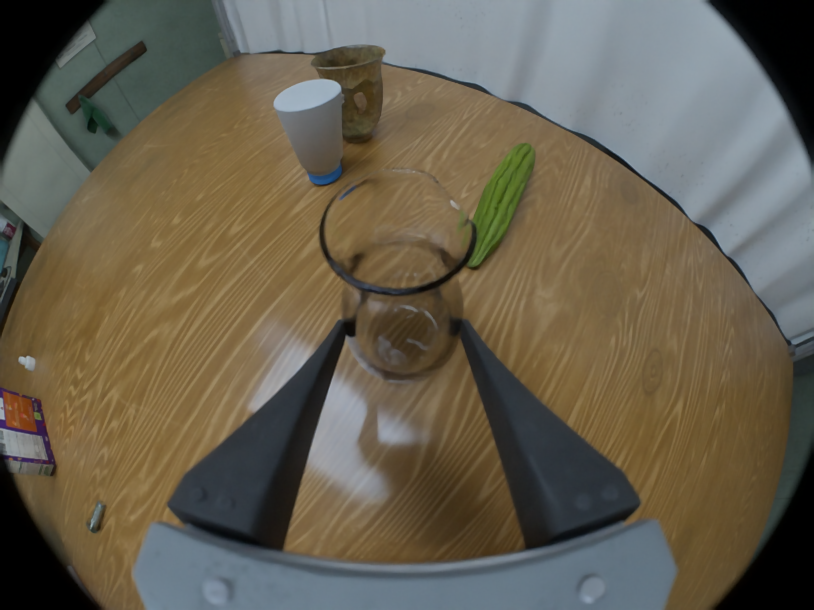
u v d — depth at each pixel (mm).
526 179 264
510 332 236
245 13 400
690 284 255
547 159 320
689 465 176
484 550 170
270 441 74
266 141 338
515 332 236
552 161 319
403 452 203
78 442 177
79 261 281
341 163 312
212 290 253
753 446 164
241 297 250
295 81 415
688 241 281
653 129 258
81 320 240
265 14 410
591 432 202
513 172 257
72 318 241
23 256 501
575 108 316
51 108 326
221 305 247
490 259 262
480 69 366
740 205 216
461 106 362
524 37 263
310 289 252
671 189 302
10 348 210
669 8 99
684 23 102
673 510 160
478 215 248
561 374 222
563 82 294
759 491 131
